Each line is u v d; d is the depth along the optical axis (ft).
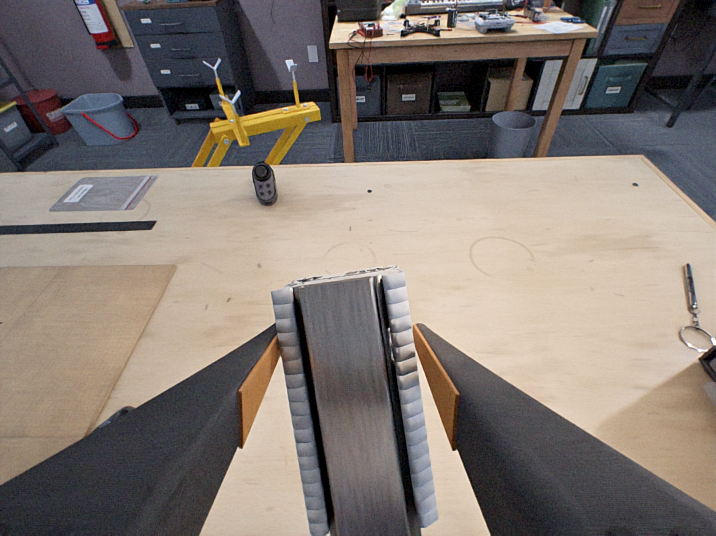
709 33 8.686
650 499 0.185
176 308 1.376
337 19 6.458
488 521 0.236
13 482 0.188
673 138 7.718
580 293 1.345
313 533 0.449
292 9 8.510
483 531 0.856
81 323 1.327
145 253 1.605
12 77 7.624
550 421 0.259
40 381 1.168
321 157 7.780
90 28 8.347
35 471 0.196
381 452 0.431
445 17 6.224
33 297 1.429
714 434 0.984
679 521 0.172
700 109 8.636
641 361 1.143
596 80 8.171
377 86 8.351
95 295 1.422
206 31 7.667
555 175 1.904
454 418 0.309
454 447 0.313
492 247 1.539
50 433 1.049
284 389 1.128
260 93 9.825
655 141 7.660
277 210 1.789
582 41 5.421
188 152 8.195
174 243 1.645
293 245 1.601
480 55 5.602
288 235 1.651
